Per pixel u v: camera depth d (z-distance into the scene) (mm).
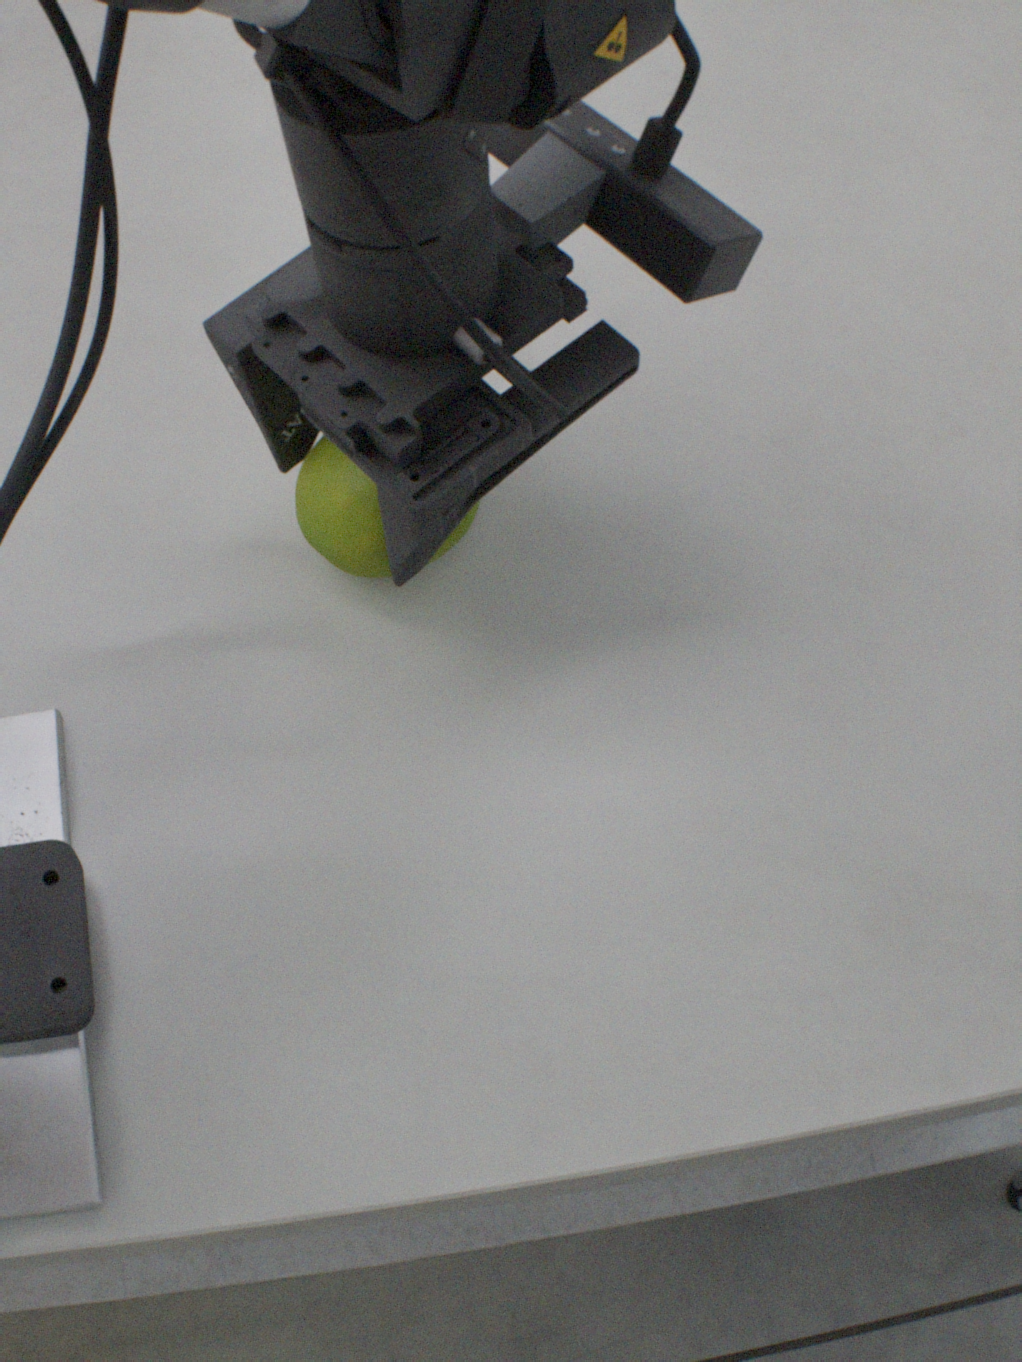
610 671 551
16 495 381
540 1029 496
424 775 535
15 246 653
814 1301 1122
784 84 697
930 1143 944
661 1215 933
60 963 488
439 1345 1119
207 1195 476
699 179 663
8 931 492
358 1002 501
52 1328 1129
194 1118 487
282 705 548
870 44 715
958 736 538
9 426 606
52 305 635
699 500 583
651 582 567
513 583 567
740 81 697
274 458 544
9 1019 480
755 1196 935
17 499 385
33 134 688
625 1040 494
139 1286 921
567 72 366
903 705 543
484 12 306
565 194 443
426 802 531
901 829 523
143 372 616
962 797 527
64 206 663
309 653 556
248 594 568
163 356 620
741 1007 497
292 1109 487
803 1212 1152
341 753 539
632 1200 937
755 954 505
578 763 536
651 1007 498
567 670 551
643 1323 1121
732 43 712
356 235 387
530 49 318
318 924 513
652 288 632
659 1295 1129
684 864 519
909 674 549
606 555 572
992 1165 1160
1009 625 557
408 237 347
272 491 588
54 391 374
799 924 509
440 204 377
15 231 657
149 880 521
